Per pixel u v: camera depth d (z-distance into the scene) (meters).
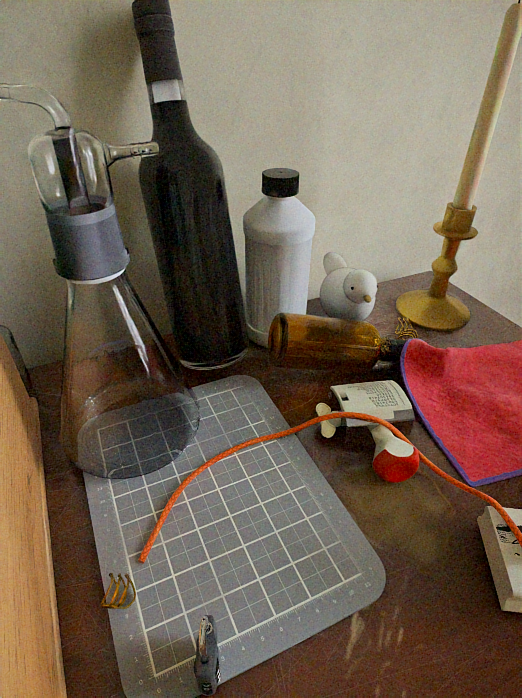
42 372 0.454
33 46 0.334
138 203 0.437
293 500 0.335
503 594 0.270
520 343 0.483
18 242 0.409
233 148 0.445
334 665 0.252
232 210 0.484
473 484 0.348
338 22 0.418
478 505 0.336
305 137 0.471
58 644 0.250
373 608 0.277
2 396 0.290
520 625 0.268
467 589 0.286
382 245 0.609
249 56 0.403
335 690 0.242
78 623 0.268
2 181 0.376
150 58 0.342
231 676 0.244
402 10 0.437
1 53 0.328
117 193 0.423
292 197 0.407
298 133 0.465
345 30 0.425
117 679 0.245
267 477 0.351
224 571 0.291
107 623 0.268
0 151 0.363
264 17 0.389
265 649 0.255
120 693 0.240
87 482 0.345
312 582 0.286
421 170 0.563
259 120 0.440
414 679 0.246
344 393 0.390
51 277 0.441
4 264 0.415
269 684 0.244
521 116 0.583
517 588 0.260
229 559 0.298
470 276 0.734
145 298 0.500
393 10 0.433
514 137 0.599
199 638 0.209
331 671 0.249
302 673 0.248
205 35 0.378
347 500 0.339
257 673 0.248
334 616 0.270
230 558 0.299
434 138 0.543
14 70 0.337
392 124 0.507
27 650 0.200
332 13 0.411
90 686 0.242
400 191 0.568
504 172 0.629
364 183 0.538
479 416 0.404
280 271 0.423
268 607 0.274
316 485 0.346
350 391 0.391
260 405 0.415
